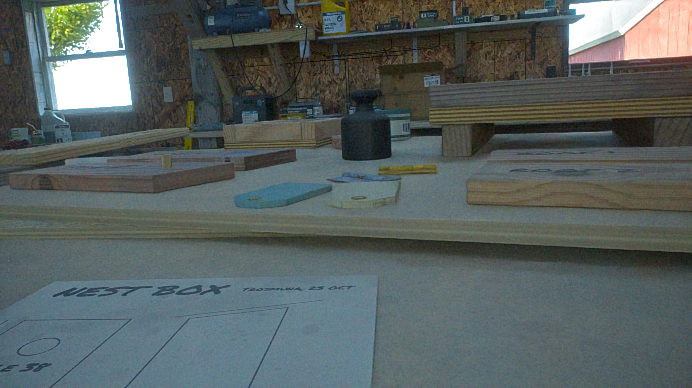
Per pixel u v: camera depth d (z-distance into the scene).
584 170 0.377
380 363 0.201
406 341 0.219
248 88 3.528
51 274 0.341
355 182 0.464
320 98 3.681
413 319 0.240
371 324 0.234
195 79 3.806
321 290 0.280
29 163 0.727
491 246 0.351
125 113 4.059
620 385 0.177
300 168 0.641
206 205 0.423
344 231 0.357
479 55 3.386
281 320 0.244
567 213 0.326
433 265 0.317
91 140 0.923
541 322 0.230
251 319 0.247
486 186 0.361
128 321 0.252
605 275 0.284
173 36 3.848
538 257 0.321
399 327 0.233
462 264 0.316
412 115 3.122
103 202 0.465
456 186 0.448
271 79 3.737
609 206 0.331
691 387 0.174
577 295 0.258
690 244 0.280
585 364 0.192
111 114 4.088
